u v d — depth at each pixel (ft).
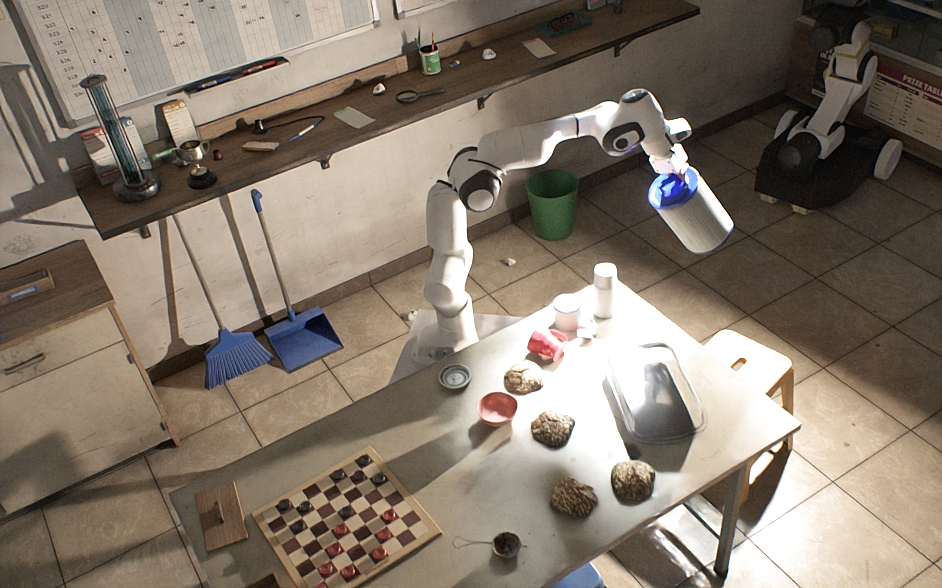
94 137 10.054
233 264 12.064
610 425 7.906
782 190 13.802
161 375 12.376
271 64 10.603
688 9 12.497
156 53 9.948
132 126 10.214
